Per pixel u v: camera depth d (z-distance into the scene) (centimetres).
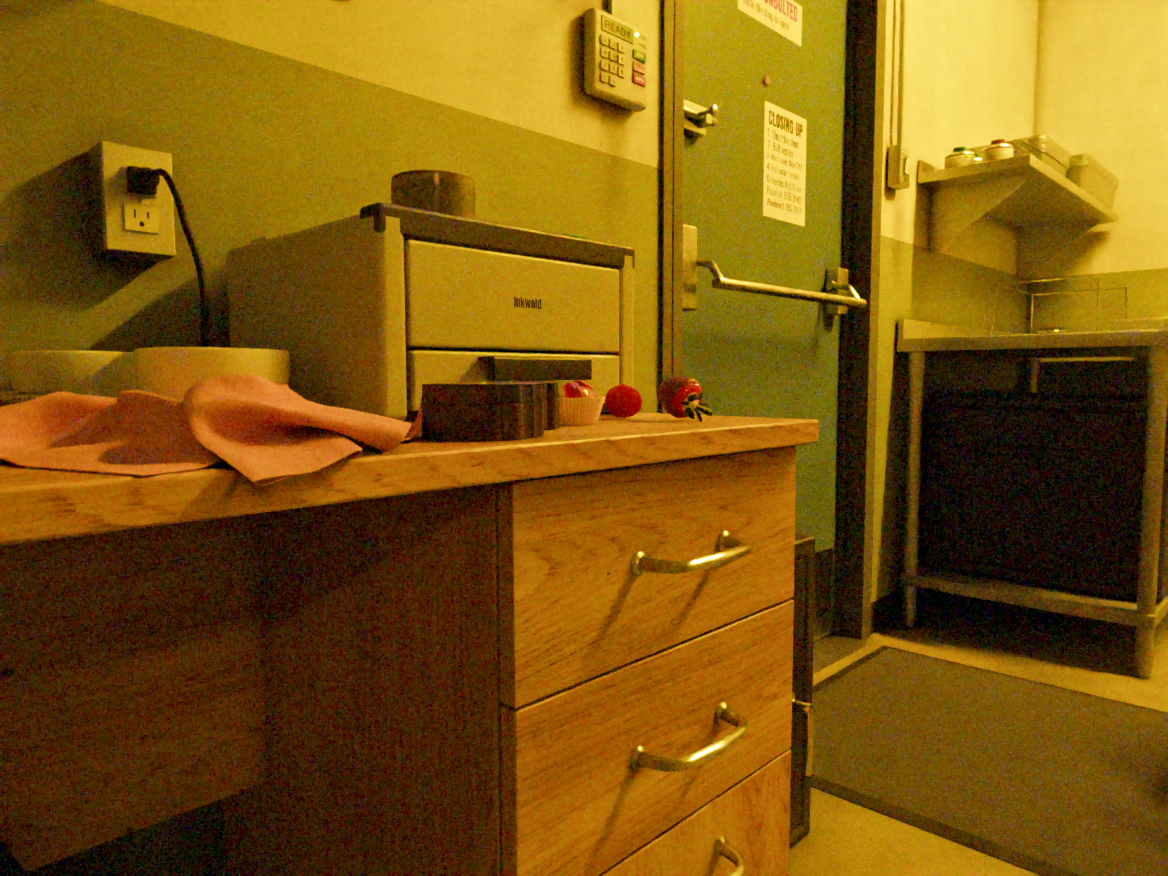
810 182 215.3
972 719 180.0
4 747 70.8
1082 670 211.9
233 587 84.8
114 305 89.8
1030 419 229.8
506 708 59.0
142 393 48.4
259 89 100.3
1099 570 220.0
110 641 76.5
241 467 39.9
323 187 107.1
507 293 82.6
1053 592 225.9
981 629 246.4
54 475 37.9
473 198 85.3
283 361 71.8
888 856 130.1
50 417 53.6
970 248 286.7
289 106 103.2
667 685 71.3
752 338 198.4
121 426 48.2
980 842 132.9
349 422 46.0
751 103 192.7
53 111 84.7
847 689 197.4
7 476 37.5
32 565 71.6
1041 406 227.8
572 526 61.5
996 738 170.6
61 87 85.1
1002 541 236.9
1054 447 225.9
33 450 47.0
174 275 94.2
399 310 73.3
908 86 241.0
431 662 65.0
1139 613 205.7
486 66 125.8
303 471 41.5
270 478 40.7
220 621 84.0
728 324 190.5
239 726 86.1
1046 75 330.3
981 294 297.6
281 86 102.3
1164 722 178.2
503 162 129.3
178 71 93.3
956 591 237.0
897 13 232.9
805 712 124.9
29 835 72.5
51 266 85.3
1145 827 136.8
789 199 207.7
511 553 57.4
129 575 77.4
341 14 107.7
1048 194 263.8
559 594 60.8
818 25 214.0
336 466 44.6
